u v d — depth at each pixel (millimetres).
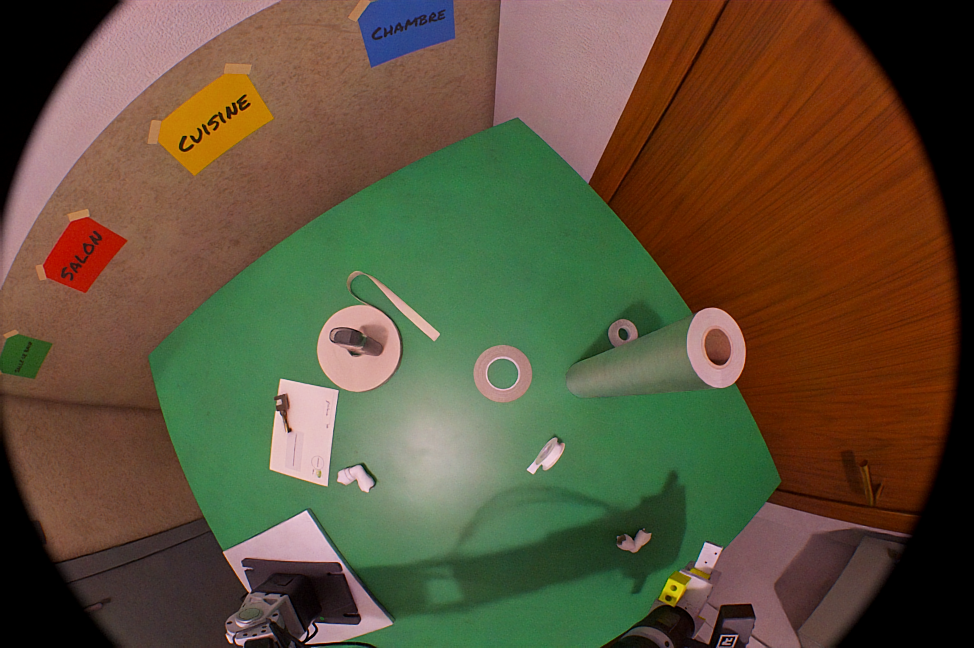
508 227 541
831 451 357
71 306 384
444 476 447
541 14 440
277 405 460
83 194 275
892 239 163
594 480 443
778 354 437
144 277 535
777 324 415
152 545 562
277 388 476
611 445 456
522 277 519
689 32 252
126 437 728
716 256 483
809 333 353
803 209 277
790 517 525
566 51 474
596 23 371
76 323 421
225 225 624
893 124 97
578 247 532
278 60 382
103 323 503
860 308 244
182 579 583
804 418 415
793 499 484
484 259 526
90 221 322
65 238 288
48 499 283
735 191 372
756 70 218
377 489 441
